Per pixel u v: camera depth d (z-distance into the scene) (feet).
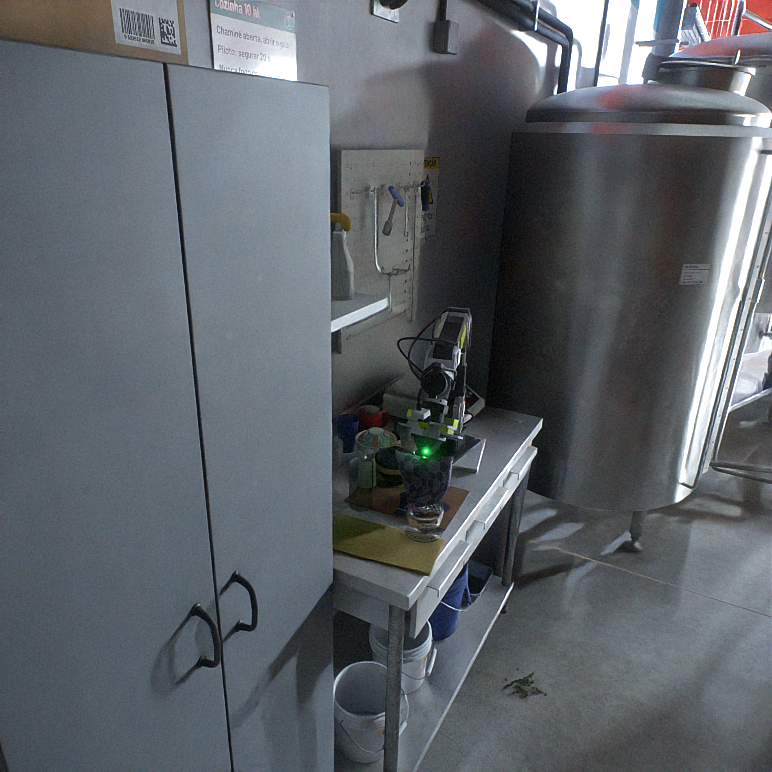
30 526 2.325
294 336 3.575
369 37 6.058
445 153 8.132
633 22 17.135
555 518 10.568
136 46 2.662
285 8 4.946
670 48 17.682
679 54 11.464
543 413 9.205
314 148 3.383
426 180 7.770
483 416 7.431
